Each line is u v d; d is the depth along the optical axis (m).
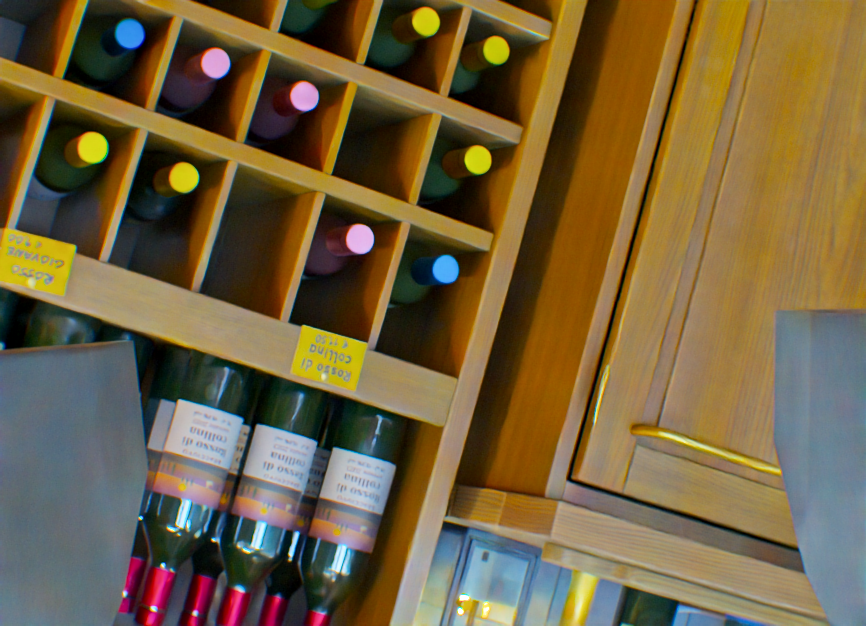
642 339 2.084
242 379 2.112
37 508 0.116
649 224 2.090
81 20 2.013
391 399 2.123
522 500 2.075
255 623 2.396
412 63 2.278
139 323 2.016
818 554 0.126
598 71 2.264
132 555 2.201
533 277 2.252
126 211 2.156
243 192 2.255
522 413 2.169
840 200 2.191
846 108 2.197
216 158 2.089
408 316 2.345
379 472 2.164
